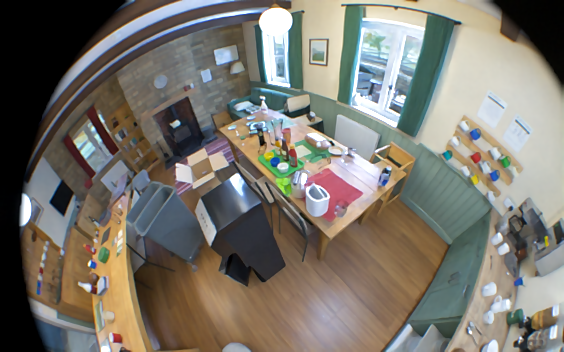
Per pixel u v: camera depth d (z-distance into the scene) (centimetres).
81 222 118.1
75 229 95.6
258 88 273.6
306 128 171.8
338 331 137.7
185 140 263.2
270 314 145.2
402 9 44.9
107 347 44.0
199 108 259.3
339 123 209.8
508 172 74.6
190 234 143.2
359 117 187.6
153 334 117.2
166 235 112.7
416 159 162.1
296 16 106.8
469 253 110.9
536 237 49.5
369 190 122.8
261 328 137.8
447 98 89.5
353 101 175.6
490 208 108.1
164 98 184.1
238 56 236.8
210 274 162.1
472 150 99.6
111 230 101.5
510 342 39.2
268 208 206.9
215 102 299.8
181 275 158.7
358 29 88.9
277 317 144.0
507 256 74.4
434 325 92.9
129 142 188.5
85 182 133.0
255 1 70.8
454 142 106.3
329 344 131.6
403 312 143.8
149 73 119.8
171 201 109.4
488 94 53.1
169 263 164.8
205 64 206.7
